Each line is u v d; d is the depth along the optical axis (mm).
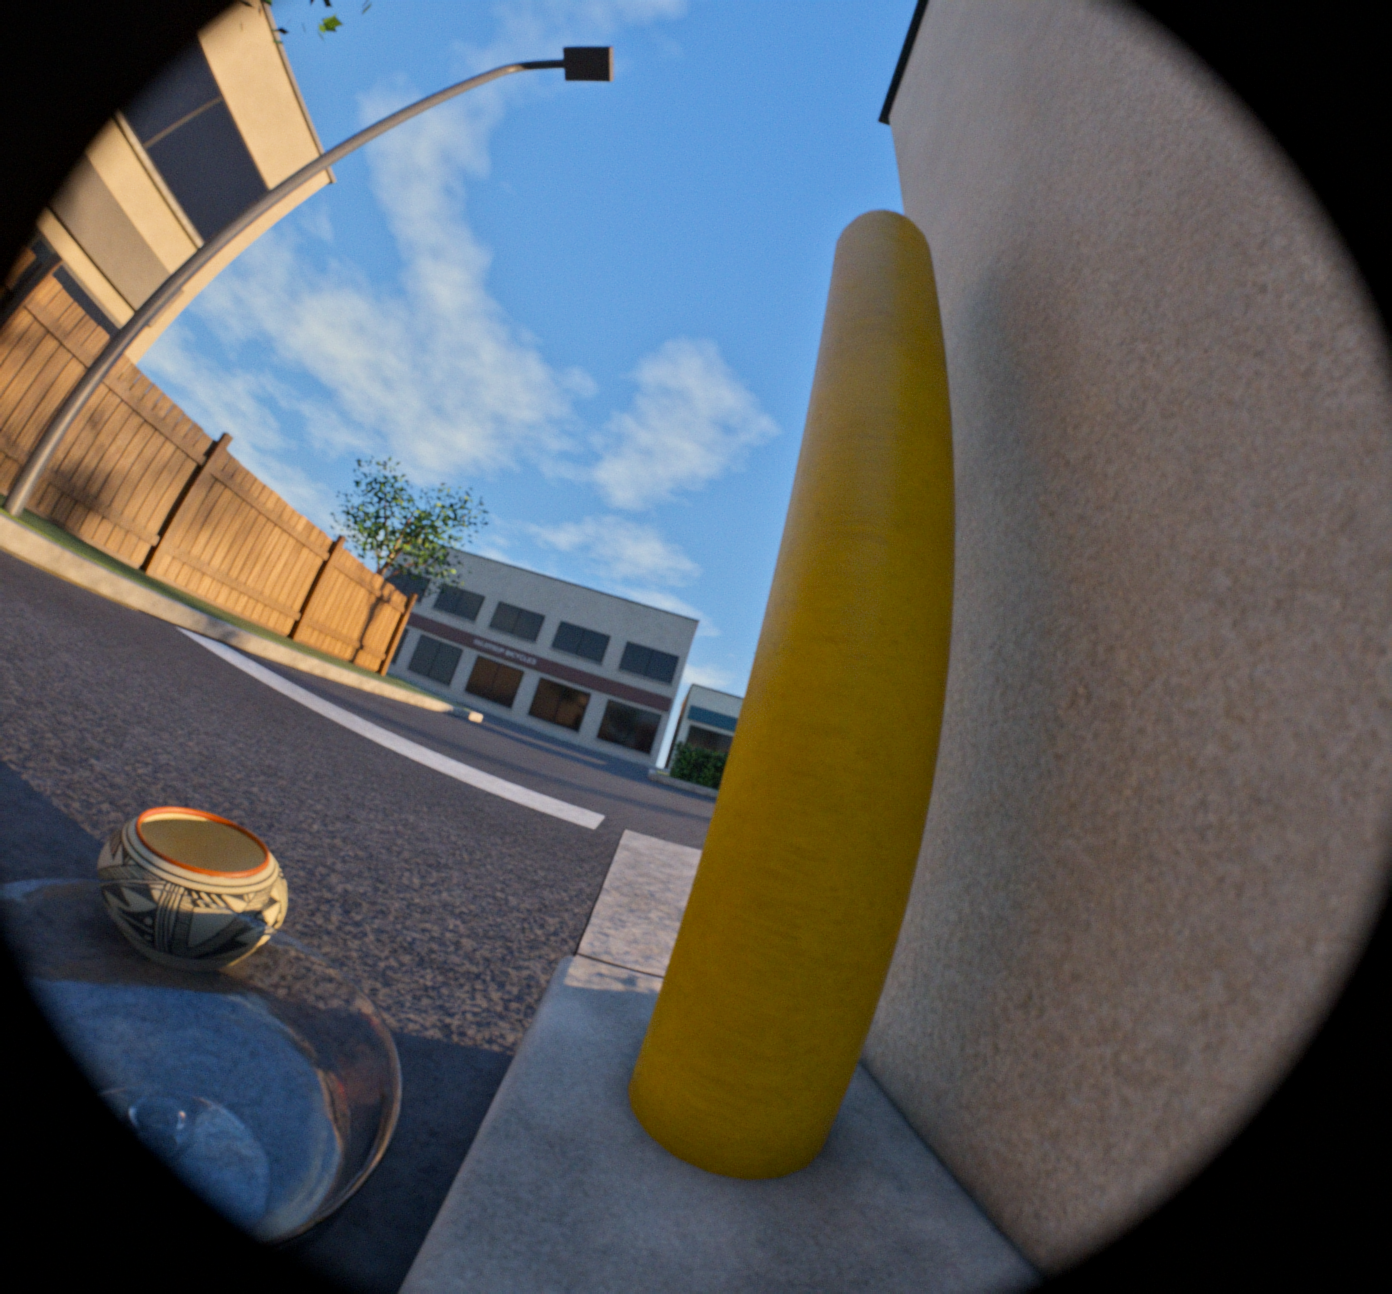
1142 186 179
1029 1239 72
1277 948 67
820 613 265
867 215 449
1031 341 358
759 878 216
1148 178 171
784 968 189
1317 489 92
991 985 213
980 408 457
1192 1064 74
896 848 213
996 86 407
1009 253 405
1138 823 165
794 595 286
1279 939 68
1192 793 138
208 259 1471
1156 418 200
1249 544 131
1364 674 66
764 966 193
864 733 229
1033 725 277
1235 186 99
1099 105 199
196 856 320
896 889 210
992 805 292
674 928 896
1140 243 196
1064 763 235
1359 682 67
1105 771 200
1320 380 83
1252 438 128
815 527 295
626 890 1091
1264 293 105
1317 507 92
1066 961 170
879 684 238
